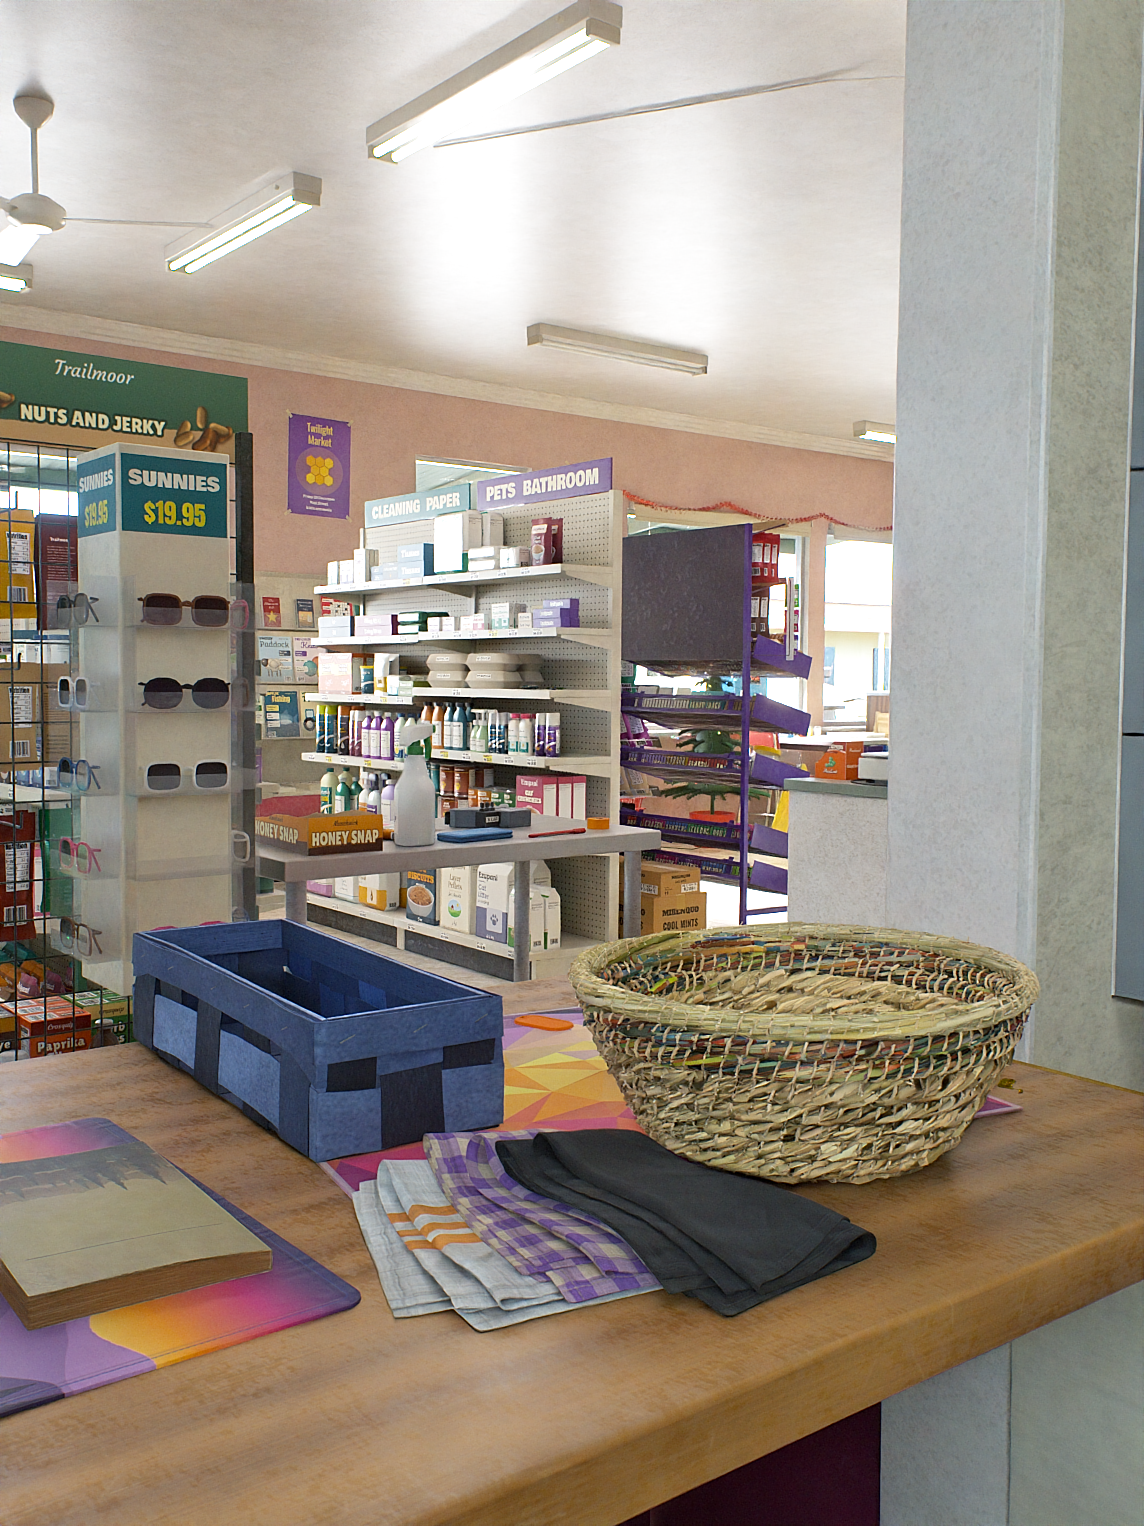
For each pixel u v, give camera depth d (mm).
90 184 5613
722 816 9894
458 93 4543
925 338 1075
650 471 10266
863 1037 706
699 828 6369
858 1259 668
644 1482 523
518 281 6900
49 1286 596
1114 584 1078
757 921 6967
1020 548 1014
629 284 6937
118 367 2401
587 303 7294
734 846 6358
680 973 939
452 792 5934
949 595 1063
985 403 1034
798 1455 1210
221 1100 912
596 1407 534
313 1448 505
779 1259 647
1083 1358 993
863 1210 733
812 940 958
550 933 5479
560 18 4092
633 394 9621
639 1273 636
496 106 4544
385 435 8913
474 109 4616
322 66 4504
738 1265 632
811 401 9825
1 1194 703
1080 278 1031
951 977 896
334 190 5640
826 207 5796
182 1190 716
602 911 5668
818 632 11435
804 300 7211
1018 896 1025
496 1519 482
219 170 5435
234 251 6465
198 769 2079
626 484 10133
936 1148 775
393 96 4727
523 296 7170
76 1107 896
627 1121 867
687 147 5153
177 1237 652
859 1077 715
